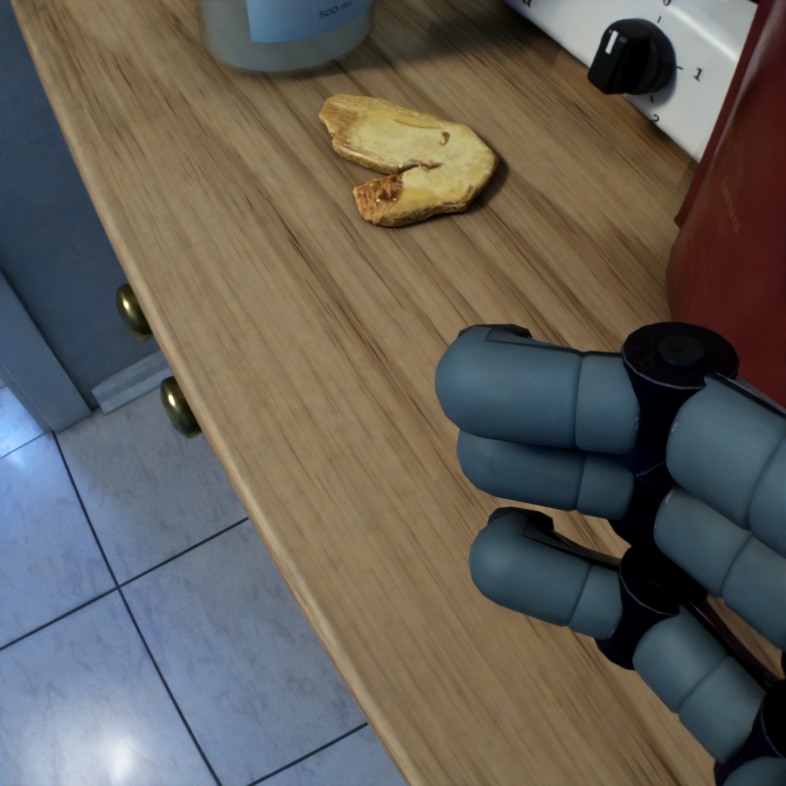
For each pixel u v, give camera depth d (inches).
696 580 3.82
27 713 37.93
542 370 3.47
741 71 6.58
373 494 7.50
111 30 10.86
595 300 8.52
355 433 7.79
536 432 3.56
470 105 9.92
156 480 44.45
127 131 9.74
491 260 8.74
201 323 8.35
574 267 8.72
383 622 6.95
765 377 6.76
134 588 41.53
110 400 45.98
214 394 7.97
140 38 10.71
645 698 6.60
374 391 7.99
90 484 44.25
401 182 9.02
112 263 37.94
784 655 3.44
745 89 6.16
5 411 46.34
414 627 6.93
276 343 8.24
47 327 38.71
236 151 9.51
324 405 7.92
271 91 10.04
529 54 10.47
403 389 8.01
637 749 6.38
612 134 9.74
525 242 8.87
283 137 9.62
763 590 3.36
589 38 9.44
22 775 36.25
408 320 8.37
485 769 6.34
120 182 9.31
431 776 6.31
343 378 8.06
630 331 8.35
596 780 6.26
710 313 7.08
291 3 8.91
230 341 8.25
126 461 44.95
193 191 9.21
